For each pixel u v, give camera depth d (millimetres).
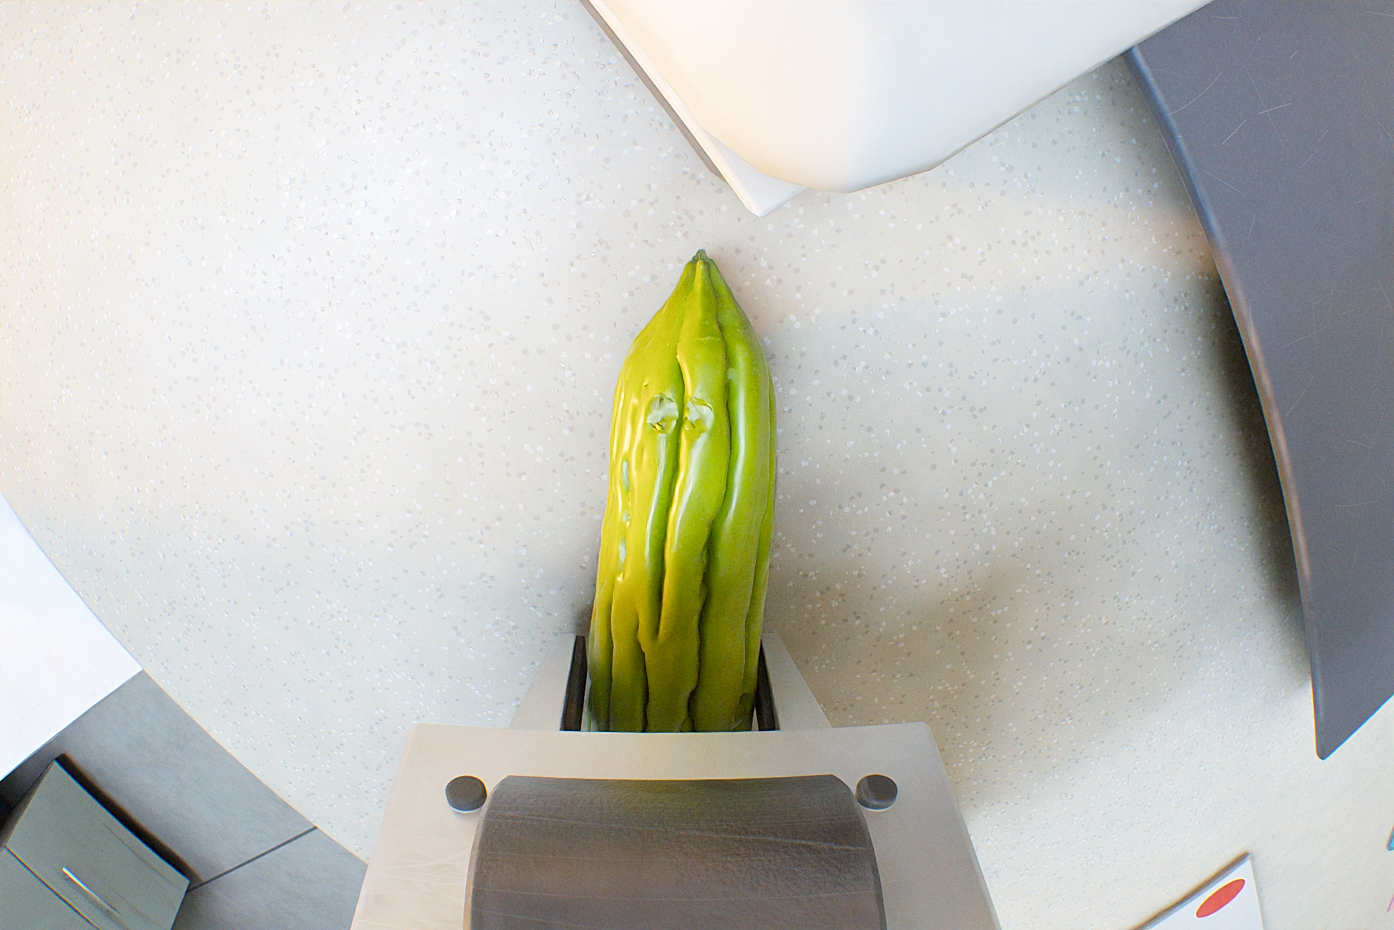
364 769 203
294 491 170
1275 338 133
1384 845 328
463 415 167
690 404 138
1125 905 275
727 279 161
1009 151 155
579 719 164
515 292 158
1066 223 162
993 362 173
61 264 141
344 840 216
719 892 70
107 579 174
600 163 150
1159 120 118
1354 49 109
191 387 158
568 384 167
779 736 119
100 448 160
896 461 180
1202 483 191
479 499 175
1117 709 220
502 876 69
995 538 190
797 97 62
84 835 1205
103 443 160
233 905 1524
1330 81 112
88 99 127
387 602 183
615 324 163
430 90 141
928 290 165
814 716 154
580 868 71
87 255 142
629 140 149
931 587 194
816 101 61
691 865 72
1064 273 166
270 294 152
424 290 156
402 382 163
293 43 132
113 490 165
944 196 158
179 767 1325
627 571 147
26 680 300
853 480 181
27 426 155
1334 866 316
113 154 134
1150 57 111
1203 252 166
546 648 191
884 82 60
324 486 170
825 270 162
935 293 166
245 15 128
